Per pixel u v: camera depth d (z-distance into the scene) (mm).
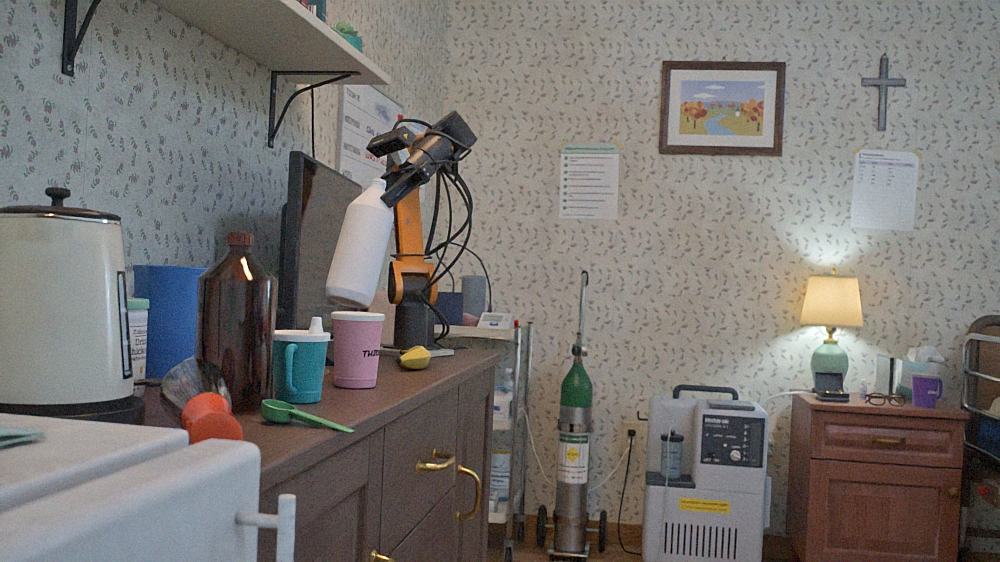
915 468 2666
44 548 429
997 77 3010
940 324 3038
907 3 3059
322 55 1663
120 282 883
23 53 1089
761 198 3140
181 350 1196
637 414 3003
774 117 3126
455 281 3322
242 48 1634
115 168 1295
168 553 545
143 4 1345
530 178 3277
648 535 2817
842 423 2704
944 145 3038
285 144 1904
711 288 3167
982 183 3017
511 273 3287
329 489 948
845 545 2705
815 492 2715
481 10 3310
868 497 2690
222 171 1626
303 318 1526
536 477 3268
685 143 3177
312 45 1591
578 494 2980
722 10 3164
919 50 3052
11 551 408
